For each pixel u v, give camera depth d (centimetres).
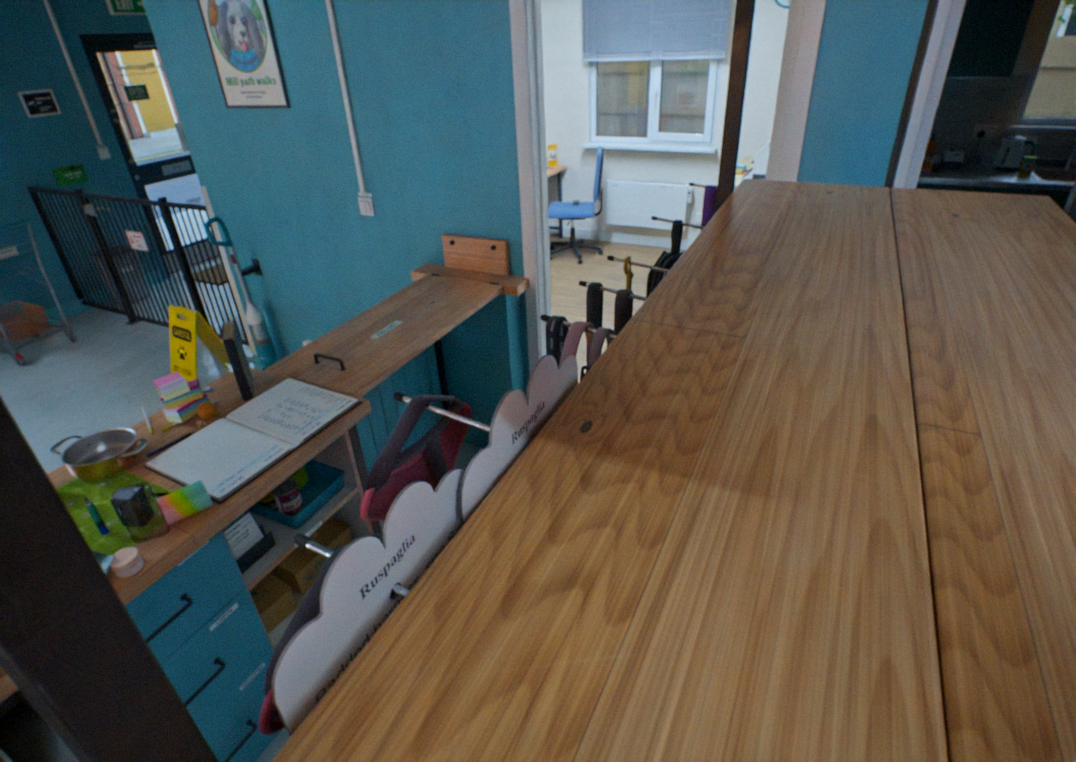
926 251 67.3
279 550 169.1
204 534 136.1
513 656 25.6
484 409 298.9
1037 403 40.1
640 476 35.7
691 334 51.7
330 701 24.2
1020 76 406.4
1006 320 51.2
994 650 24.6
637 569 29.5
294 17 256.9
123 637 16.2
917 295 56.7
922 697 23.1
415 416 43.9
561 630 26.7
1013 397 40.9
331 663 27.4
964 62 393.4
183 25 287.7
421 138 256.6
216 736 155.4
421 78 243.1
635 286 497.8
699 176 537.3
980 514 31.5
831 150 188.9
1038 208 80.0
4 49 428.5
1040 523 30.7
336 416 171.3
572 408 42.5
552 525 32.5
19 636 13.9
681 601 27.7
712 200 102.7
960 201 84.8
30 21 438.9
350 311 329.3
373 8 238.1
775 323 52.8
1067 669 23.7
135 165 531.7
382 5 235.7
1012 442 36.6
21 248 460.9
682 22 480.6
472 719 23.3
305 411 173.8
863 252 67.9
